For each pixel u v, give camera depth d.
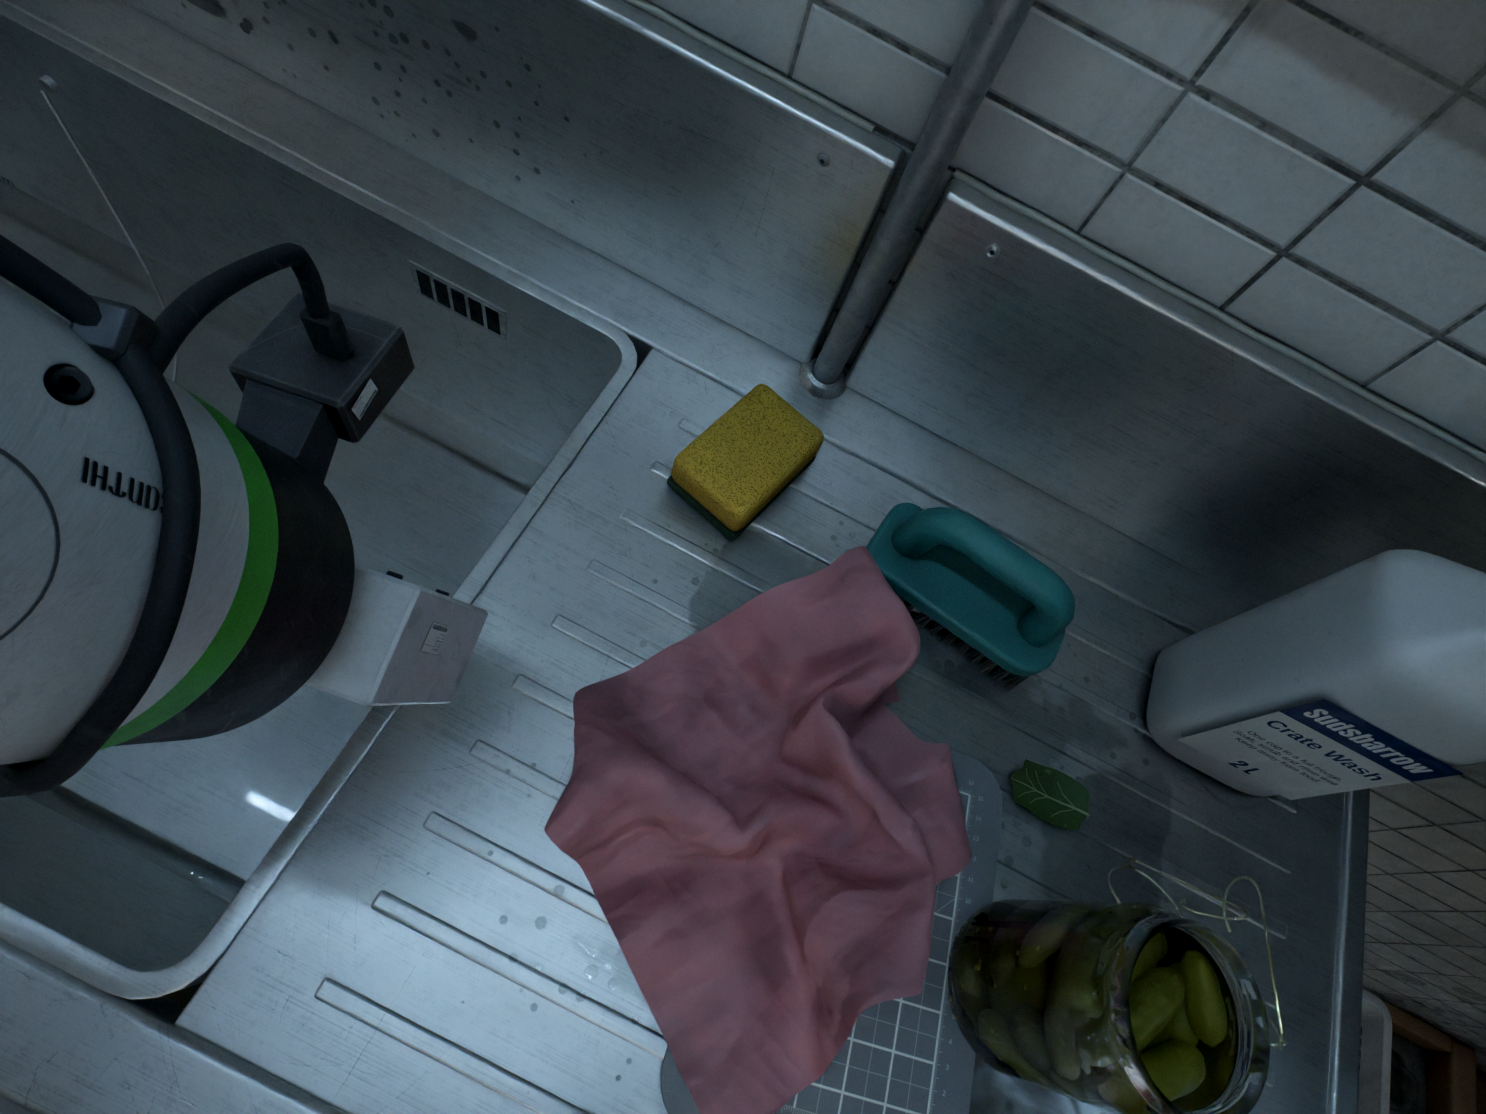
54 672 0.155
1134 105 0.413
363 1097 0.392
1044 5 0.394
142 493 0.163
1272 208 0.425
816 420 0.626
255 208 0.675
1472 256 0.404
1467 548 0.520
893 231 0.494
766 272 0.583
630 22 0.472
